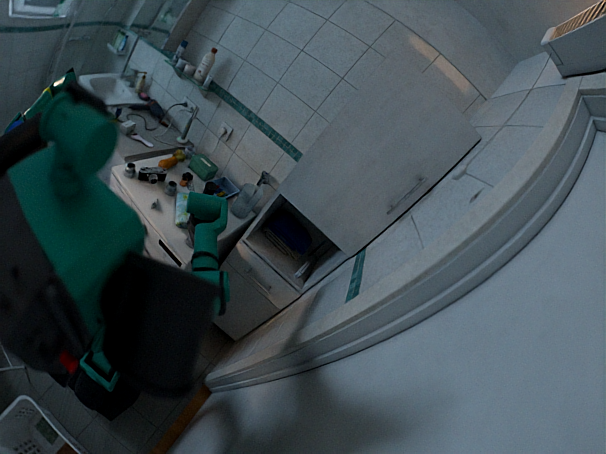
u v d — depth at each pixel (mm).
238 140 1137
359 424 279
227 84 1029
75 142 123
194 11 828
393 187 658
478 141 518
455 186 488
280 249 1050
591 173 114
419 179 609
